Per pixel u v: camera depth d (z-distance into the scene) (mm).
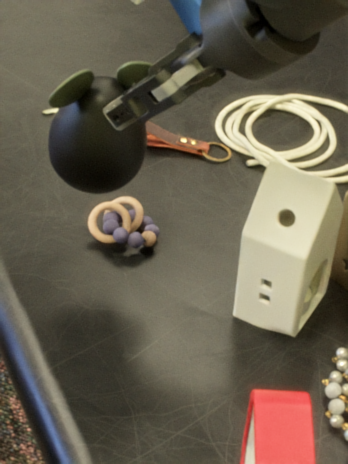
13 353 803
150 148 1014
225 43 624
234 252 890
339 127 1062
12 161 988
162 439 721
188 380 767
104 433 725
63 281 852
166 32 1215
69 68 1136
